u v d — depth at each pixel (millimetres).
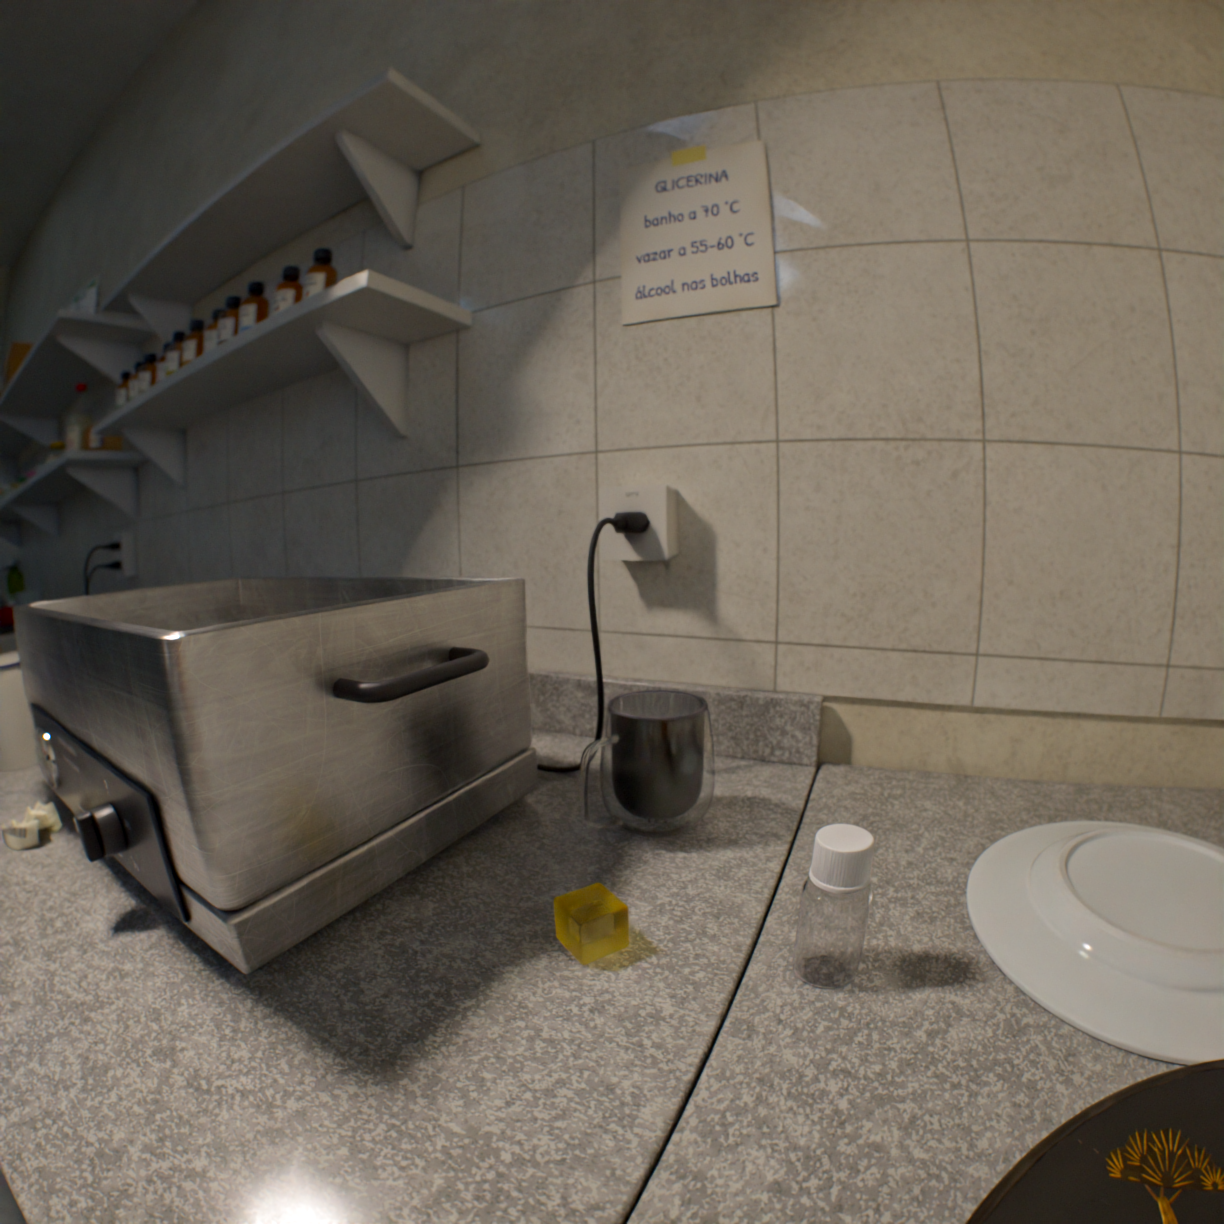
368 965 284
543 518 679
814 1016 247
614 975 287
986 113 396
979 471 476
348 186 694
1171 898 244
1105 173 360
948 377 474
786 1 450
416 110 547
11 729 463
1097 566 439
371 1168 160
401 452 760
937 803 464
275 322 594
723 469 581
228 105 904
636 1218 148
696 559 608
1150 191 343
